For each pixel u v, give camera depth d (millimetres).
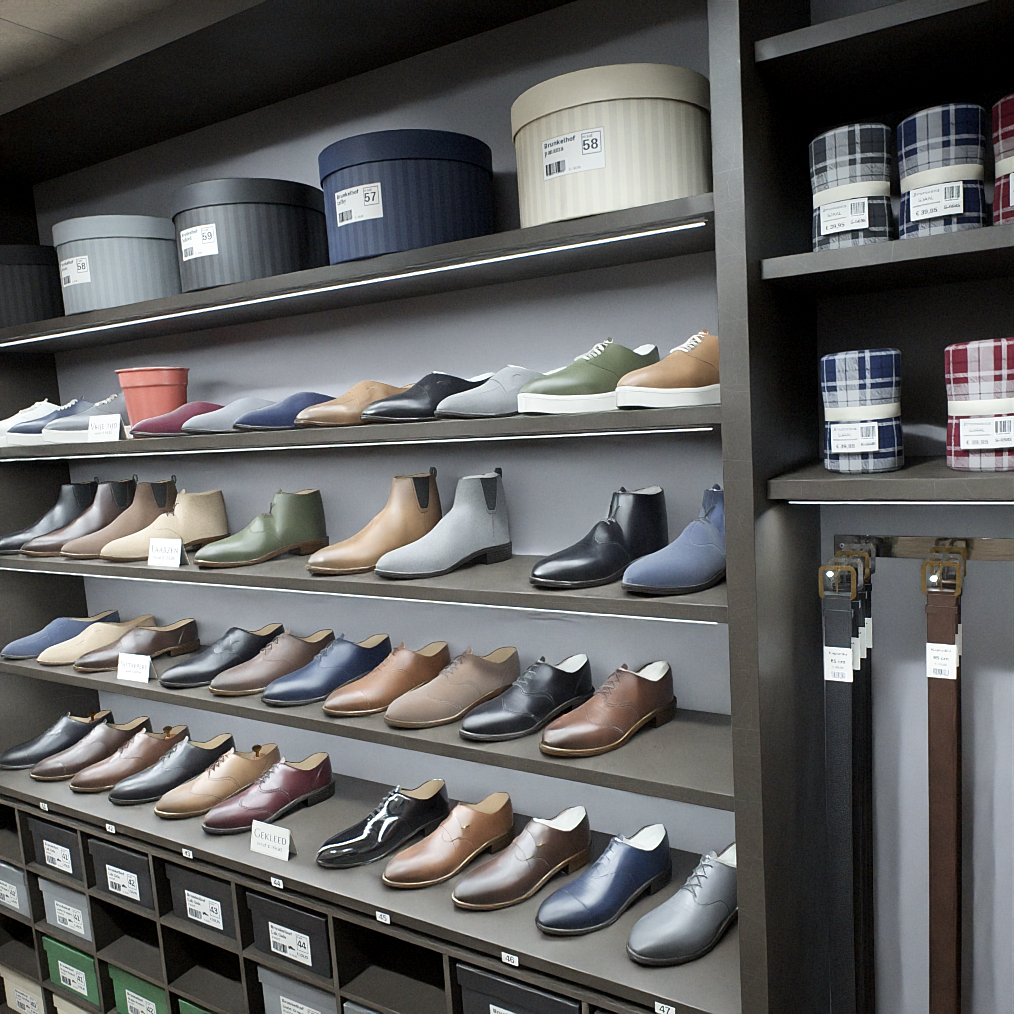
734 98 1008
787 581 1219
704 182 1251
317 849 1725
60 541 2141
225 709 1789
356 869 1639
